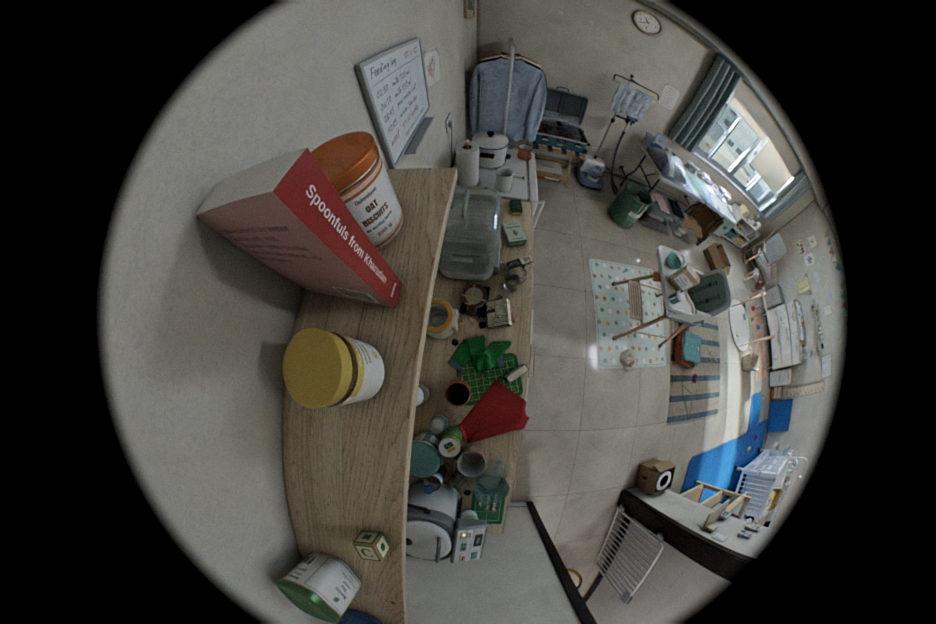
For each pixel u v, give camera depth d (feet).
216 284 0.419
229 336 0.493
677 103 2.960
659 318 4.164
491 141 3.171
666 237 6.634
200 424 0.303
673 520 2.188
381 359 0.796
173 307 0.244
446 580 1.762
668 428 4.852
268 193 0.229
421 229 0.972
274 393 0.723
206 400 0.356
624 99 3.331
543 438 5.022
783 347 3.716
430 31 1.053
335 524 0.616
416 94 1.448
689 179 4.500
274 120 0.410
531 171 3.710
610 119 5.019
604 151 6.503
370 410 0.773
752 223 4.931
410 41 0.858
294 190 0.270
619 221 6.482
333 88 0.600
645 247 6.462
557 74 3.942
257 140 0.389
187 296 0.299
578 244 6.419
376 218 0.782
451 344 2.875
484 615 1.026
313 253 0.453
